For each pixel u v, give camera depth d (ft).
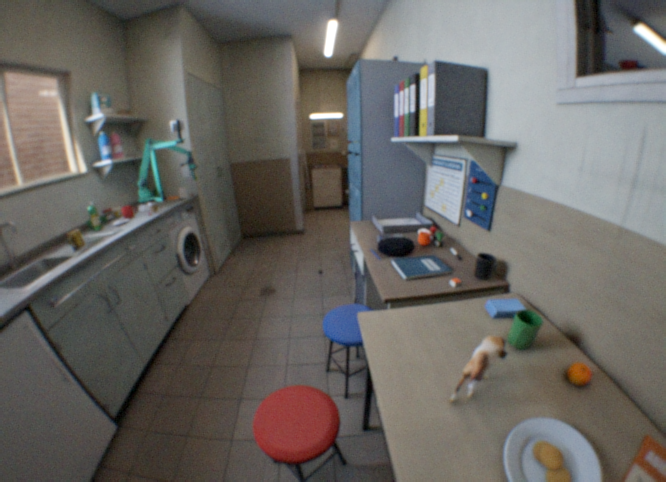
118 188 5.647
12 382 1.486
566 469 0.913
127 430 3.088
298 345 5.349
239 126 9.603
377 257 3.824
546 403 1.400
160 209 5.643
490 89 2.824
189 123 6.427
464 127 3.111
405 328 2.369
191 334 5.580
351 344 3.532
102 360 3.067
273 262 9.236
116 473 2.367
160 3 4.410
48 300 2.245
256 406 3.904
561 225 2.087
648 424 0.939
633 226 1.309
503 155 2.828
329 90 13.801
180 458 2.859
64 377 2.269
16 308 1.719
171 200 6.720
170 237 5.934
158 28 4.925
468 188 3.733
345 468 2.927
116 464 2.497
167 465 2.708
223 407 3.831
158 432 3.198
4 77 2.005
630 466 0.761
